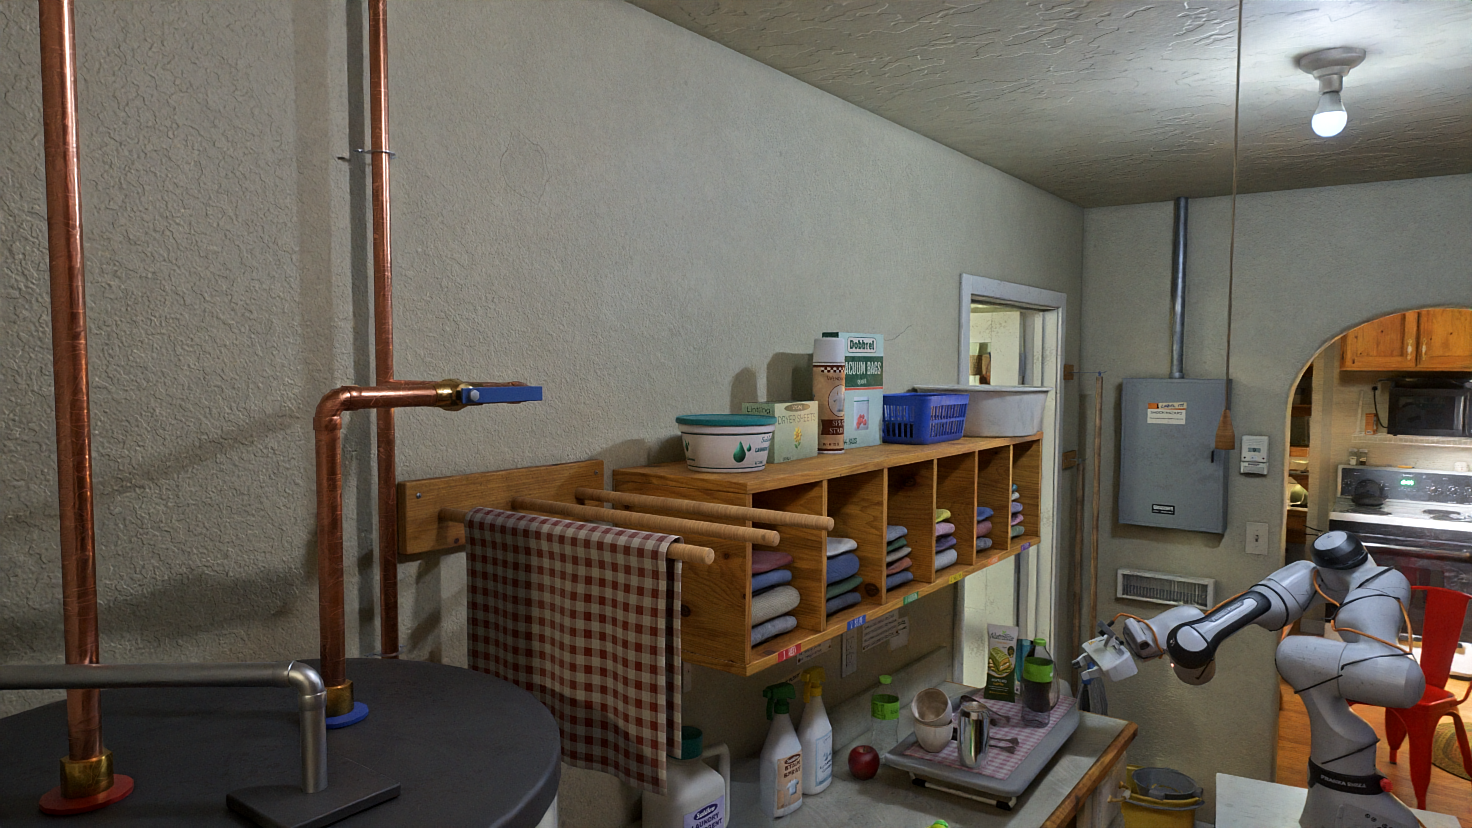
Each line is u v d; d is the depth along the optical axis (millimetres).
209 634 1089
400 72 1260
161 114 1027
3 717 933
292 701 917
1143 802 3397
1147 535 3638
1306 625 6401
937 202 2628
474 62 1355
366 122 1223
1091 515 3761
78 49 962
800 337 2085
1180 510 3468
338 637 863
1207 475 3409
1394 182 3122
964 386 2637
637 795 1705
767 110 1948
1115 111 2284
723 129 1831
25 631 945
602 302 1583
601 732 1135
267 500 1138
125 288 1005
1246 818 1954
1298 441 7469
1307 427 6714
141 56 1009
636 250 1646
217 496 1090
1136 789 3646
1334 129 1862
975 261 2862
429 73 1296
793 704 2123
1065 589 3724
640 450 1675
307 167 1161
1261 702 3430
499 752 801
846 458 1813
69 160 679
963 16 1662
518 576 1203
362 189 1222
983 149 2697
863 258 2301
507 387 989
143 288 1019
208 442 1080
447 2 1314
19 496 937
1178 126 2426
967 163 2785
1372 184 3158
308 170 1163
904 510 2043
